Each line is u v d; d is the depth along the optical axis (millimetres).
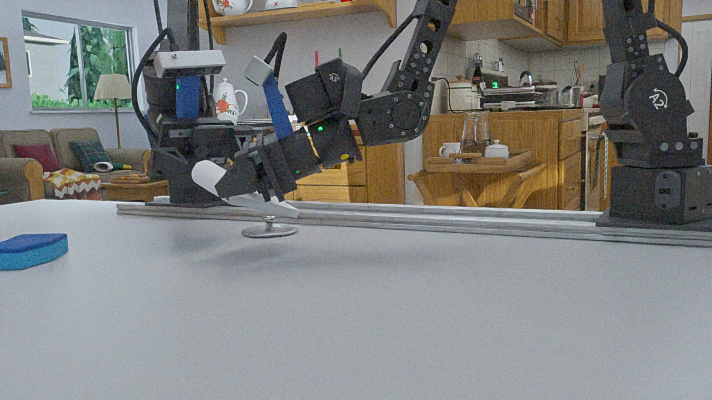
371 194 2567
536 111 2730
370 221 975
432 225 929
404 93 734
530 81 3911
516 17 2780
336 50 2966
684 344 461
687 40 8841
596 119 3441
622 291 596
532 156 2763
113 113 7286
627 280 633
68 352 487
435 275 676
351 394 395
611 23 800
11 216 1235
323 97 738
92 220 1148
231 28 3201
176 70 832
